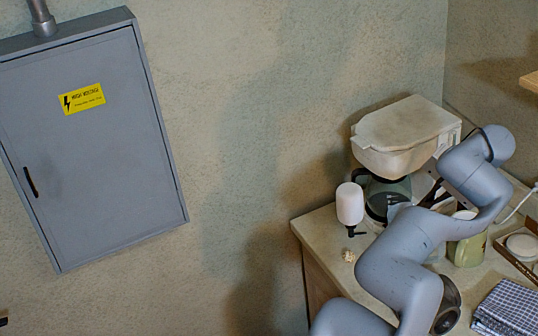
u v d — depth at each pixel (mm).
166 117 1484
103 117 1302
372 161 1551
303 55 1577
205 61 1455
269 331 2106
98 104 1281
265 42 1504
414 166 1547
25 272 1527
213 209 1705
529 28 1469
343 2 1549
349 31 1605
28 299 1573
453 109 1867
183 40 1401
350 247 1668
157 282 1749
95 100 1273
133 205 1455
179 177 1594
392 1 1619
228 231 1774
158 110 1357
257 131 1635
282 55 1547
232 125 1587
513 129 1649
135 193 1440
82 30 1201
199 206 1676
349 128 1785
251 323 2039
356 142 1534
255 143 1653
